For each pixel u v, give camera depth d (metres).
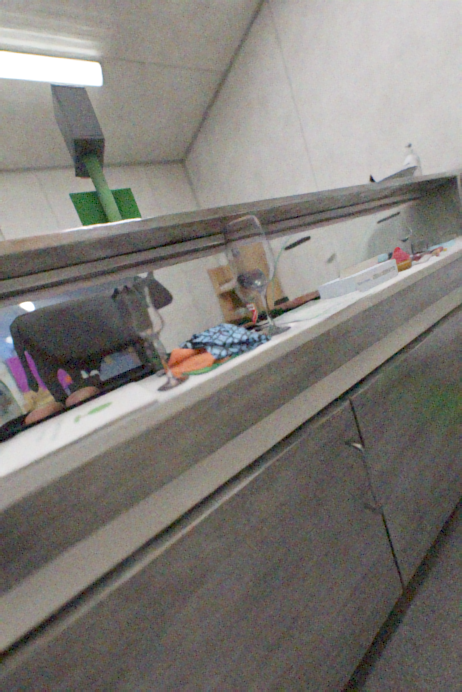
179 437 0.419
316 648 0.537
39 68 1.622
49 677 0.313
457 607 0.736
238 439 0.474
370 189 0.929
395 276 0.754
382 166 1.580
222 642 0.429
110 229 0.507
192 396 0.388
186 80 2.166
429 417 0.778
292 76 1.806
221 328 0.514
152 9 1.600
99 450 0.326
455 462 0.864
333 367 0.603
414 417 0.735
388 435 0.671
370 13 1.364
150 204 3.072
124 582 0.355
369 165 1.634
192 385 0.390
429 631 0.711
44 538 0.330
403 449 0.706
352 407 0.608
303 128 1.882
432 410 0.788
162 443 0.405
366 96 1.512
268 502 0.477
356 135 1.629
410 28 1.269
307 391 0.561
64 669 0.320
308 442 0.529
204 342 0.480
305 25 1.625
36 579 0.326
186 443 0.425
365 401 0.624
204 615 0.413
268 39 1.842
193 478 0.431
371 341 0.677
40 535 0.328
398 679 0.652
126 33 1.676
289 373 0.536
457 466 0.872
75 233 0.478
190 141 2.947
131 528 0.382
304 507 0.522
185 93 2.289
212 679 0.419
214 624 0.422
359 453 0.611
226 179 2.755
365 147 1.614
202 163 2.980
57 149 2.388
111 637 0.346
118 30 1.644
